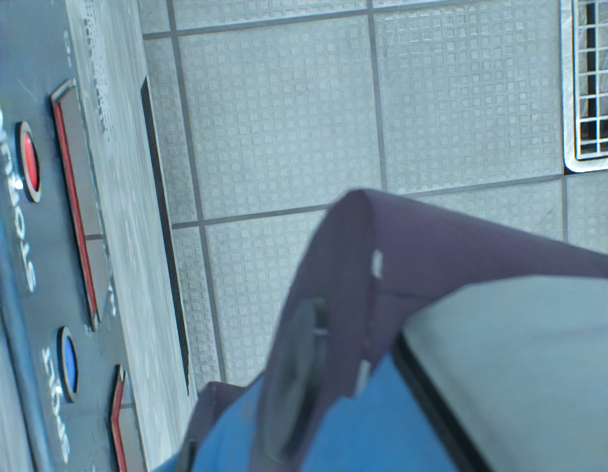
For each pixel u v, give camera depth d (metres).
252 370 1.049
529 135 1.009
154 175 0.673
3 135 0.173
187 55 0.943
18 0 0.209
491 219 1.032
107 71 0.445
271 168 0.986
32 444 0.178
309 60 0.959
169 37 0.936
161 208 0.701
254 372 1.050
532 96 0.997
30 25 0.220
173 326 0.668
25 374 0.174
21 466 0.171
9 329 0.171
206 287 1.015
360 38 0.959
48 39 0.243
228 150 0.975
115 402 0.268
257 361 1.047
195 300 1.018
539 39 0.981
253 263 1.014
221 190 0.987
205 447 0.061
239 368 1.047
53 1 0.261
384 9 0.953
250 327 1.034
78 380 0.220
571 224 1.044
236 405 0.058
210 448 0.059
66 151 0.240
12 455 0.166
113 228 0.383
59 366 0.197
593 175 1.031
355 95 0.975
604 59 1.113
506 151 1.011
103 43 0.444
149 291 0.511
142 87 0.674
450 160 1.007
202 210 0.990
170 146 0.967
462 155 1.007
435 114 0.990
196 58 0.945
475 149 1.007
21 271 0.175
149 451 0.404
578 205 1.039
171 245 0.772
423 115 0.989
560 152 1.019
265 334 1.039
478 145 1.006
